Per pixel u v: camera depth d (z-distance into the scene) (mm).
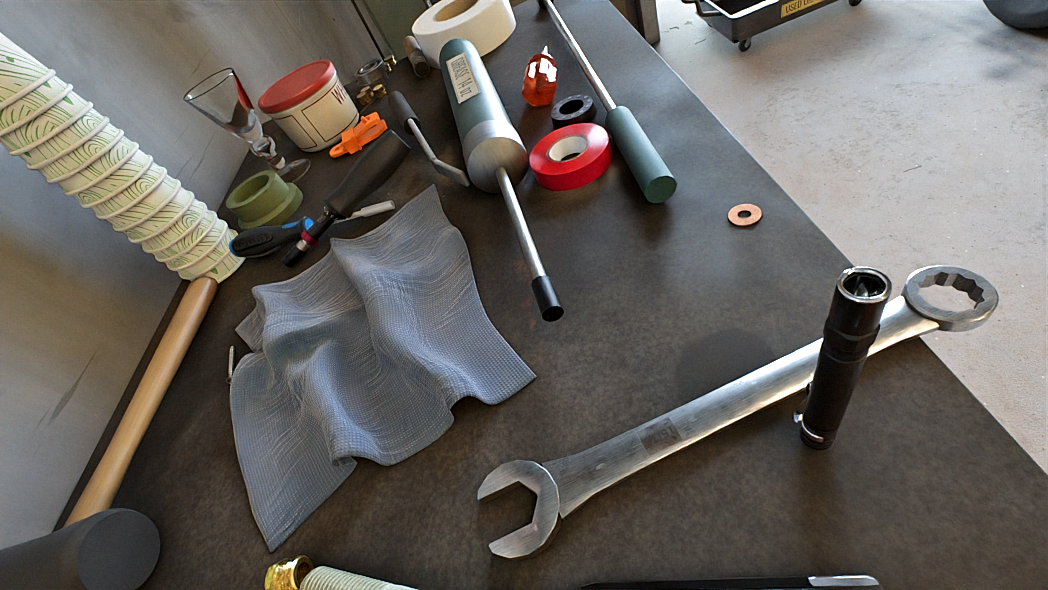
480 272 393
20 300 428
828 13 2027
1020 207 1195
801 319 271
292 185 605
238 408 375
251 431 365
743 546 213
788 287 286
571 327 324
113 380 481
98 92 579
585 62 530
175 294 559
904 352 241
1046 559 178
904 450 215
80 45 577
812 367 245
